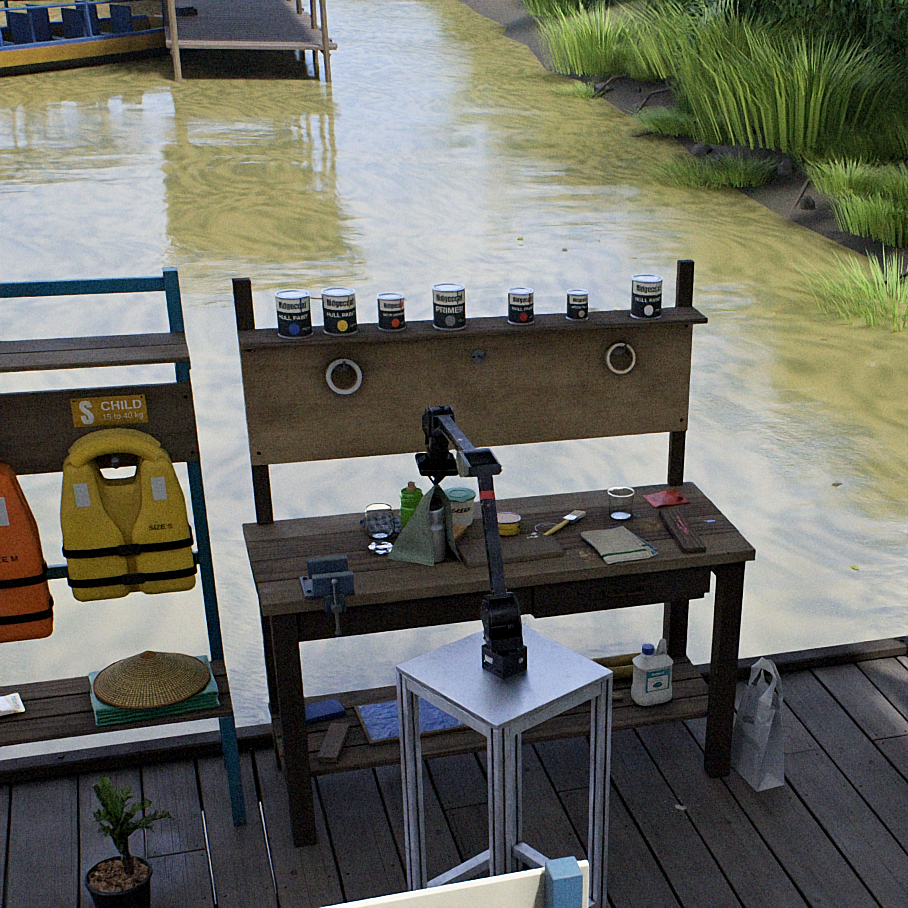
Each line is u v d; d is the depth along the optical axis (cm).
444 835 454.9
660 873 443.3
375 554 433.2
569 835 458.1
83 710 430.7
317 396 433.6
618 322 443.0
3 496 399.6
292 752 429.3
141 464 412.2
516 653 368.7
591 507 472.5
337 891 428.3
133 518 418.1
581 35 2269.0
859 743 515.0
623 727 476.5
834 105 1605.2
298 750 429.7
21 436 407.0
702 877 442.4
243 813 452.3
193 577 430.4
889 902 436.1
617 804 474.6
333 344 428.0
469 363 445.2
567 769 491.2
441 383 445.1
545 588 434.3
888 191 1417.0
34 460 411.3
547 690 364.9
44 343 395.0
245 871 434.2
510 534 448.8
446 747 458.7
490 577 367.7
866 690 548.1
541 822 463.5
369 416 442.1
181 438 422.8
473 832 457.0
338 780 479.0
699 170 1688.7
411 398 444.0
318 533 444.5
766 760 483.9
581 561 435.9
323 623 415.9
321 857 442.3
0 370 376.9
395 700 480.0
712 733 482.3
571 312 441.4
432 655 377.9
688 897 433.6
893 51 1758.8
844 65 1739.8
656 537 453.9
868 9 1767.7
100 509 411.2
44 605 418.4
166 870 432.7
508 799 362.4
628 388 467.6
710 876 443.1
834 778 493.9
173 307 407.0
